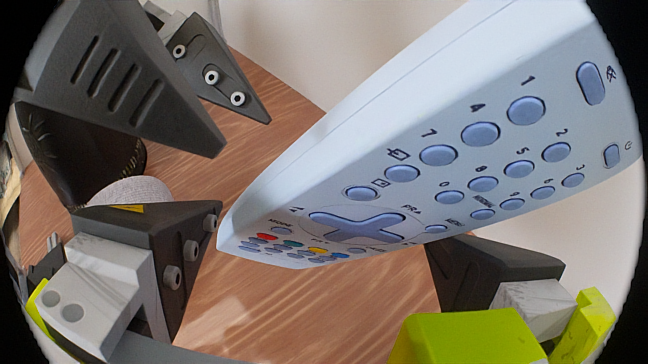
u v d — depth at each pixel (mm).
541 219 288
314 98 555
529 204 66
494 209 71
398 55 53
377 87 54
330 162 64
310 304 344
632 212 153
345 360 303
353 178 65
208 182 451
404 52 51
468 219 79
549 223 280
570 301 52
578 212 236
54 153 283
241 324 326
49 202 419
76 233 56
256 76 628
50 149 274
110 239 56
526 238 320
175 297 70
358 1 342
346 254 127
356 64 418
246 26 605
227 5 619
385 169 63
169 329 65
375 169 60
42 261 304
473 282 75
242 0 556
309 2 413
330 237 102
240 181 453
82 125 303
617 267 187
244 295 348
